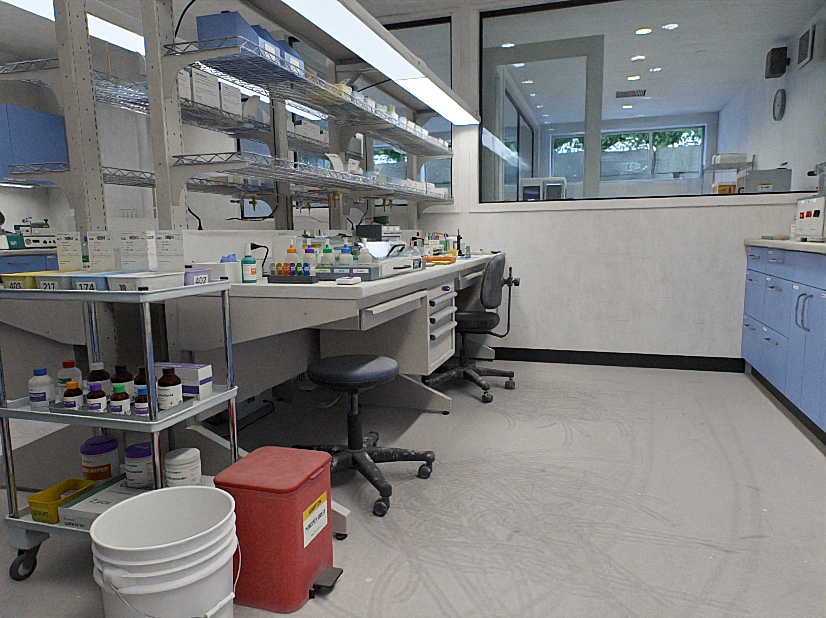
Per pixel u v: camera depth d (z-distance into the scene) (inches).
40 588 67.23
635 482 92.31
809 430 114.86
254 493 60.52
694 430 115.62
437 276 102.64
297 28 104.69
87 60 81.40
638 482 92.29
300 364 110.00
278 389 139.39
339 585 66.51
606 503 85.38
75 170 81.29
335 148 125.64
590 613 61.14
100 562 49.62
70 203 82.84
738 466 98.09
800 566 69.32
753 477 93.76
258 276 84.67
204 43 79.05
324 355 110.68
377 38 95.26
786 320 121.43
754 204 153.99
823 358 101.05
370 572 68.92
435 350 110.73
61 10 78.30
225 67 81.30
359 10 85.76
